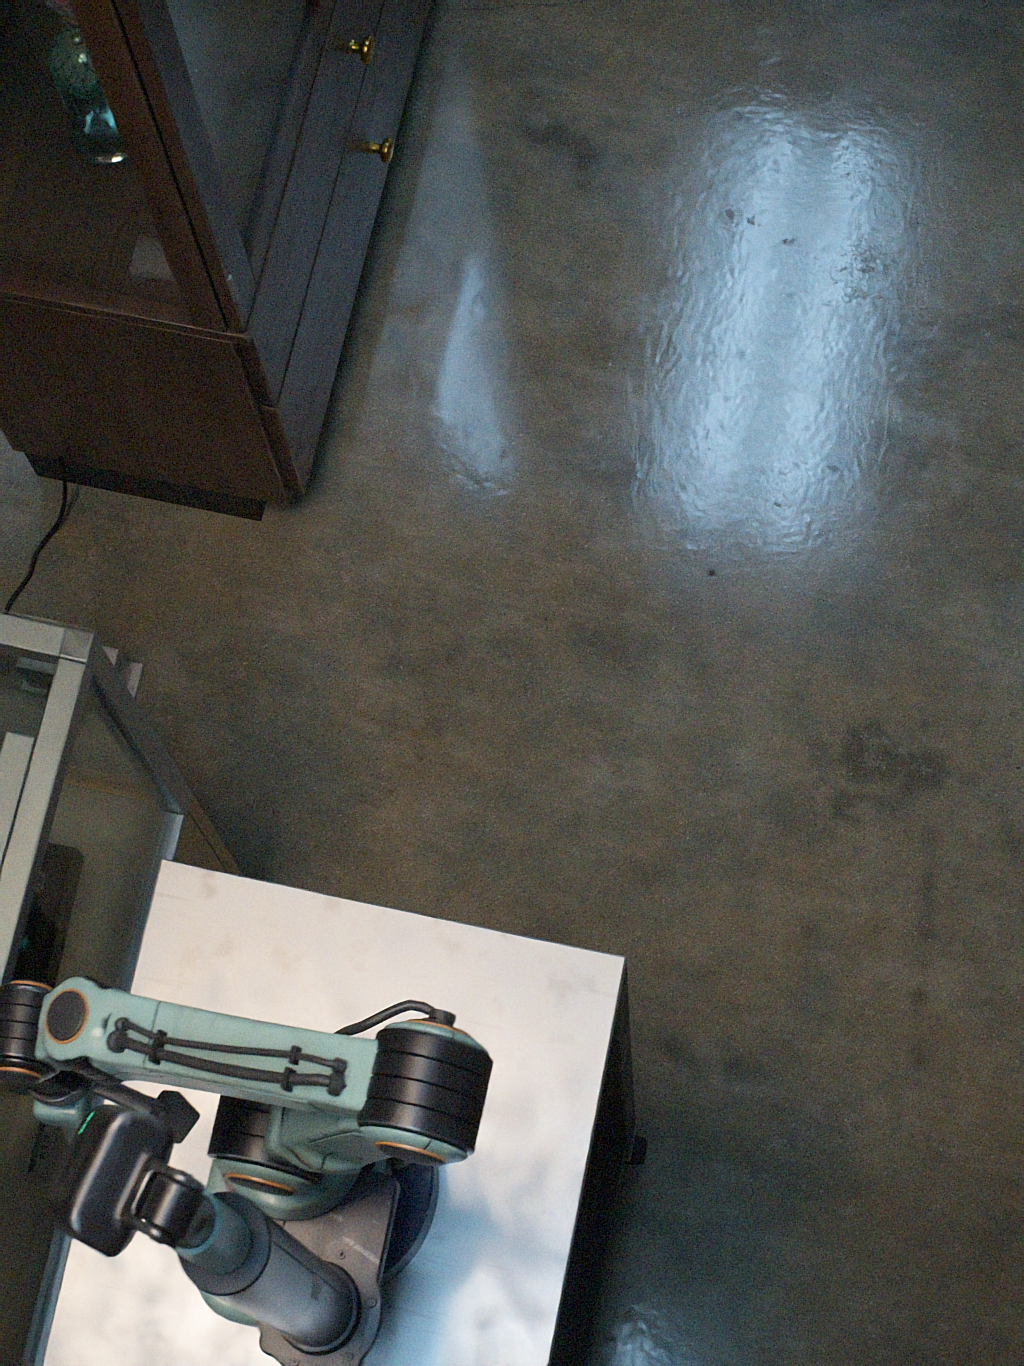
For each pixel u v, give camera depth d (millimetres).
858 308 3053
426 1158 1317
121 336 2577
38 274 2543
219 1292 1292
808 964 2812
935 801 2860
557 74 3175
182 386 2664
